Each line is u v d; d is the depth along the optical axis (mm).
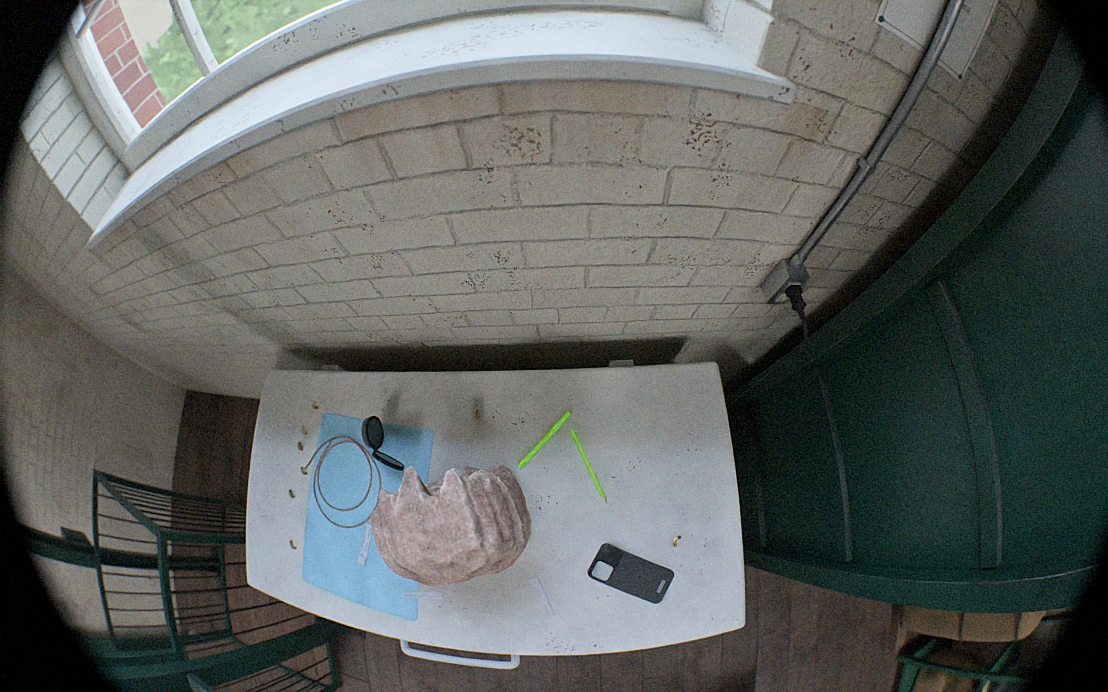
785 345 1014
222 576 981
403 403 745
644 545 609
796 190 433
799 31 221
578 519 637
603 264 608
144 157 333
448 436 713
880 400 544
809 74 265
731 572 569
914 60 192
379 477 657
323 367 812
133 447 938
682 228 523
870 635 911
